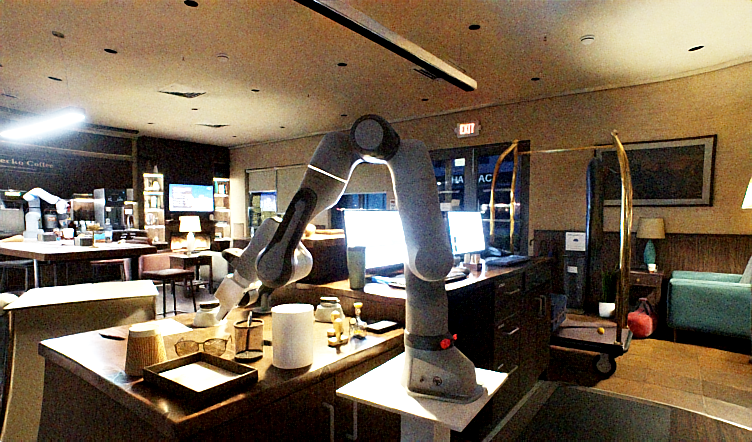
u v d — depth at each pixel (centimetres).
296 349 108.5
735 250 424.4
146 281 200.0
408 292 107.9
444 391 100.4
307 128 750.0
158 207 837.9
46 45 389.3
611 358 300.4
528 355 255.9
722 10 323.9
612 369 299.6
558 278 533.3
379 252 201.9
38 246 357.5
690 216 445.0
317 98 555.8
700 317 367.0
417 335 103.7
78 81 478.1
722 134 427.3
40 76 473.6
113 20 327.8
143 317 168.0
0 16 353.4
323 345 127.8
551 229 536.5
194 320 150.7
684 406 255.4
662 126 456.8
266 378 102.0
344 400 119.3
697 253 442.2
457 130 605.0
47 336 151.1
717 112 429.1
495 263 245.9
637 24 330.3
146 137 809.3
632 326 393.9
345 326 149.3
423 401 98.2
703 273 421.8
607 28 337.0
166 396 90.5
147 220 822.5
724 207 428.1
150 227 847.4
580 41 364.2
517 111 556.2
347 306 167.5
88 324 157.3
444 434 108.3
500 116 570.6
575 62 416.4
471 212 291.3
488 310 210.0
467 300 210.7
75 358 114.1
